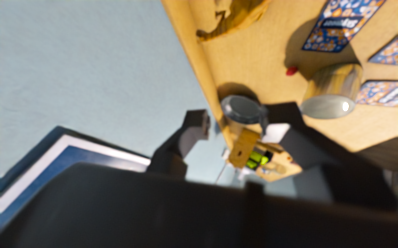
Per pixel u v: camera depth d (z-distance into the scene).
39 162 0.174
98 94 0.210
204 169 0.766
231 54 0.312
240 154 0.585
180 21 0.259
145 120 0.302
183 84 0.361
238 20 0.175
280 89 0.321
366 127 0.281
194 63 0.337
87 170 0.054
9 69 0.138
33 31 0.141
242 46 0.278
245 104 0.457
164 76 0.300
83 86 0.191
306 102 0.222
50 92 0.167
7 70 0.137
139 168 0.325
